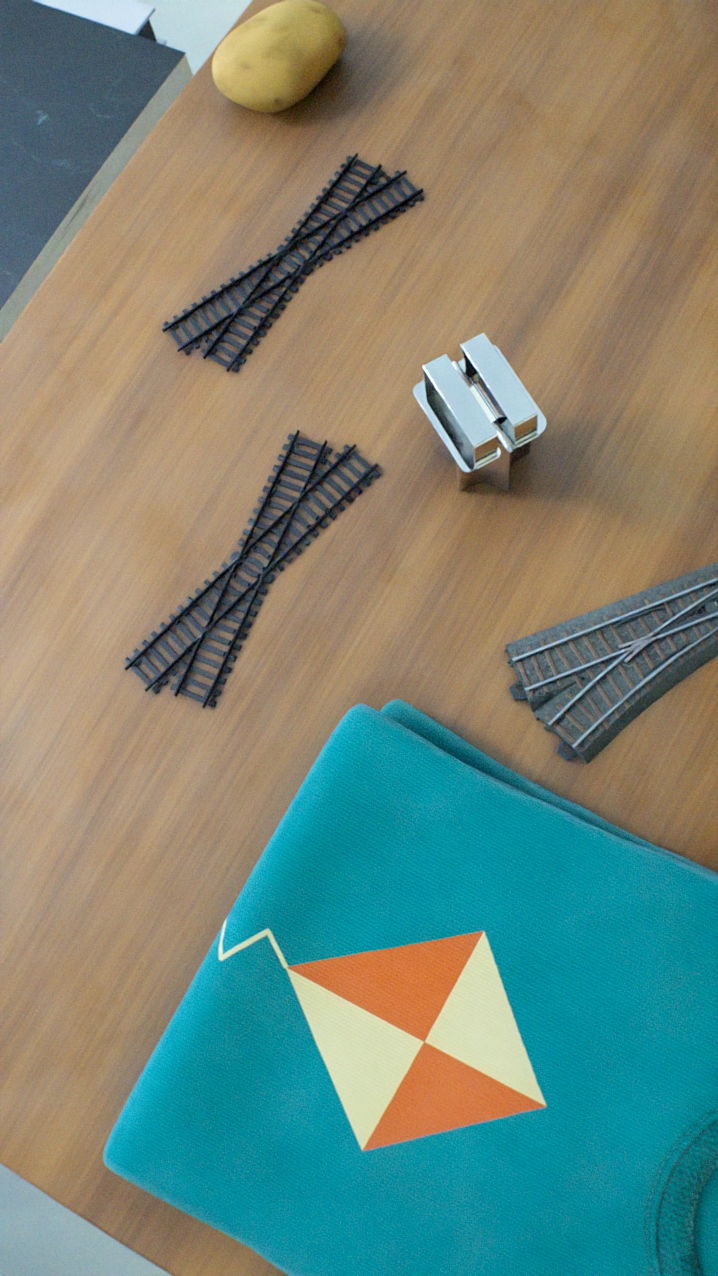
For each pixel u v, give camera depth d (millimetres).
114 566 748
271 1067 635
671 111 788
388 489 743
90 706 728
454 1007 634
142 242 801
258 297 779
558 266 768
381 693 714
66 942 696
